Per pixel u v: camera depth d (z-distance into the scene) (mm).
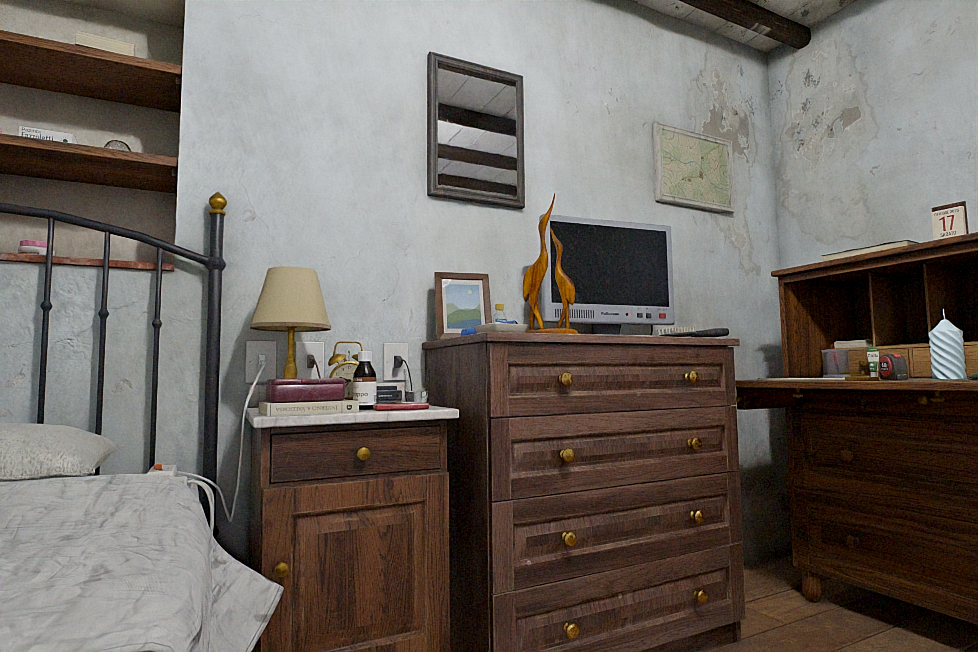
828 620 1700
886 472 1623
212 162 1441
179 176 1404
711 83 2327
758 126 2447
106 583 563
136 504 834
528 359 1311
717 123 2323
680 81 2246
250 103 1494
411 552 1221
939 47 1900
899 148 2010
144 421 1328
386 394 1453
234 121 1472
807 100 2337
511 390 1293
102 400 1265
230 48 1481
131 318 1333
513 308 1811
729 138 2351
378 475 1218
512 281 1817
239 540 1397
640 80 2147
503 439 1265
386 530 1198
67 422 1260
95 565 619
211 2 1468
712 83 2330
